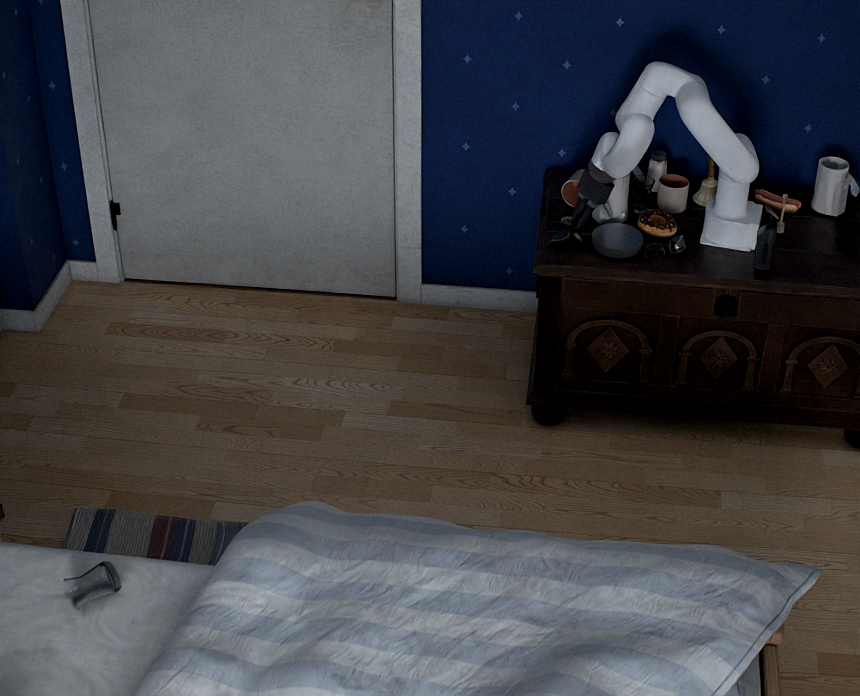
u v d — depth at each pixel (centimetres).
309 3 359.5
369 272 406.9
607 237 337.5
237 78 375.1
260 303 409.9
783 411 348.6
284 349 390.6
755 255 337.3
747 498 338.6
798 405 347.5
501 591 223.4
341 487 342.2
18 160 373.6
